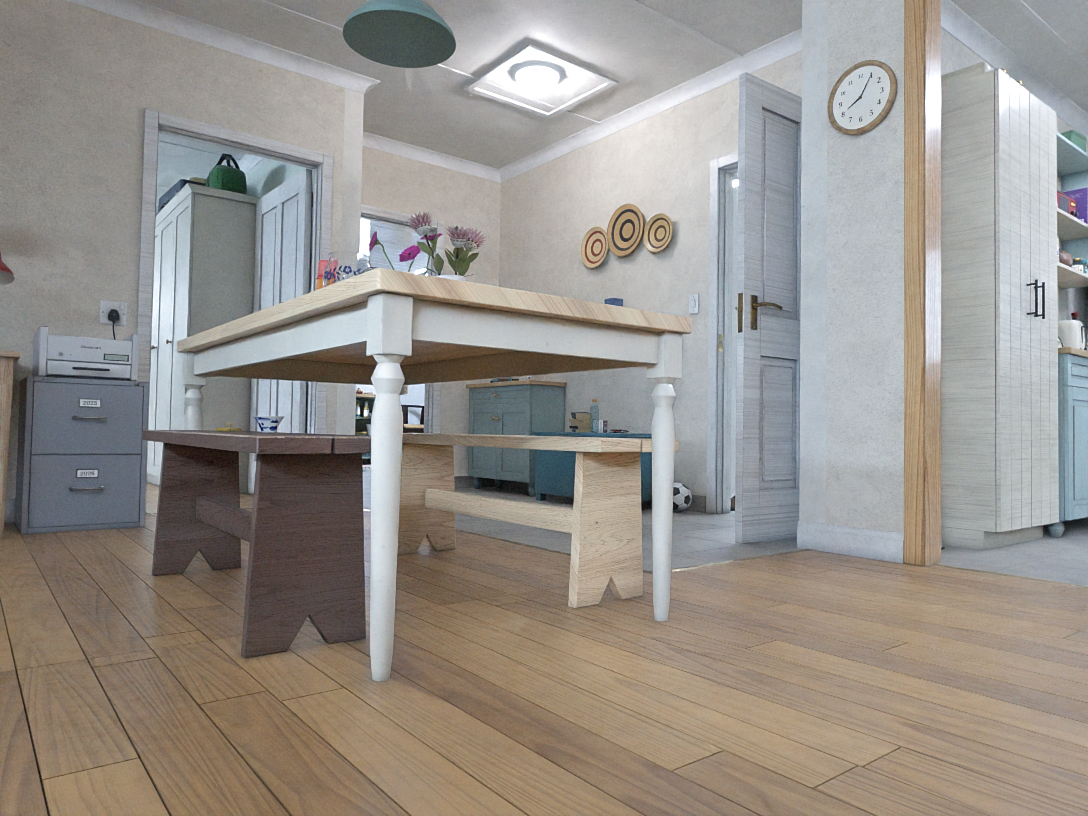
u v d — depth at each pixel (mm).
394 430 1386
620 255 4964
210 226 5003
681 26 3896
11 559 2529
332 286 1512
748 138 3195
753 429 3182
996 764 1070
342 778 994
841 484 2966
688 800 950
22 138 3512
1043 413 3367
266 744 1096
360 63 4361
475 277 6025
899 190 2822
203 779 985
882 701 1316
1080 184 4654
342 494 1626
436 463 2855
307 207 4485
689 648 1620
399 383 1397
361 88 4571
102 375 3326
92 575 2287
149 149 3834
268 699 1276
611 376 5060
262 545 1522
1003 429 3087
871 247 2901
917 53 2769
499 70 4388
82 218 3657
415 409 9601
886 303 2846
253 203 5168
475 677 1407
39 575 2274
